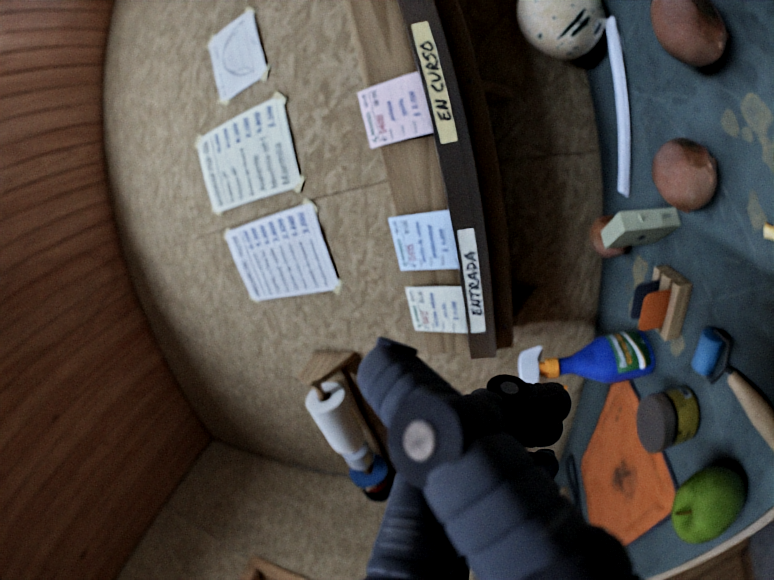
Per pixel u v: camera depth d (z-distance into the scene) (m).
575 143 0.415
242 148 0.553
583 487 0.518
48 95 0.307
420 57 0.267
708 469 0.108
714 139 0.132
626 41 0.203
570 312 0.557
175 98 0.524
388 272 0.613
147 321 1.014
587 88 0.363
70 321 0.596
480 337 0.412
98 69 0.472
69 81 0.370
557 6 0.211
